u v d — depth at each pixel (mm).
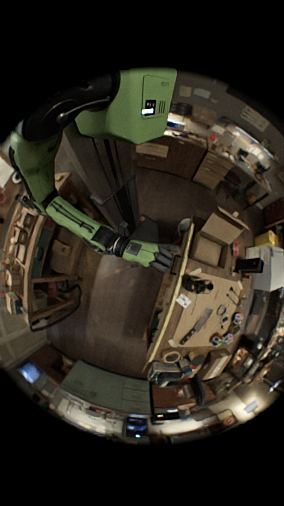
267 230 1705
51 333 1105
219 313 539
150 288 1368
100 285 1321
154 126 119
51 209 222
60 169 772
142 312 1323
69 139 106
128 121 83
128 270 1373
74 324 1204
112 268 1360
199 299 540
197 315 529
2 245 323
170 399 672
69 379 505
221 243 549
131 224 985
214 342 461
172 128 814
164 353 459
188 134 829
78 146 148
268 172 811
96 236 291
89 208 1136
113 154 276
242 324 1395
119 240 290
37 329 439
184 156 1098
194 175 1445
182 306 530
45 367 442
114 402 440
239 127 379
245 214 1659
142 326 1298
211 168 1130
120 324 1278
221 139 819
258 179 842
